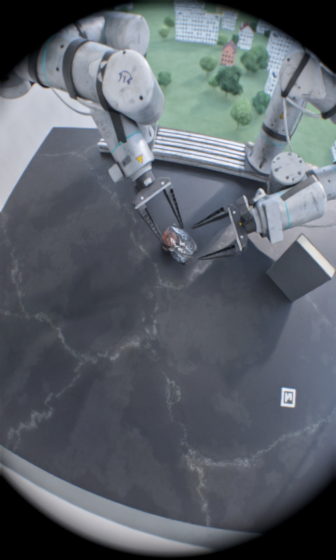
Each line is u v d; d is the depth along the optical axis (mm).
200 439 526
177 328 633
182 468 500
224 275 692
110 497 470
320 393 556
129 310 652
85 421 540
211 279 687
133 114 366
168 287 678
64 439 520
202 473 495
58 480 590
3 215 792
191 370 591
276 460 499
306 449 503
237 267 701
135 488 481
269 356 601
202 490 479
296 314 644
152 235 745
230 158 843
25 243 740
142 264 706
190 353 608
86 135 953
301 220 489
